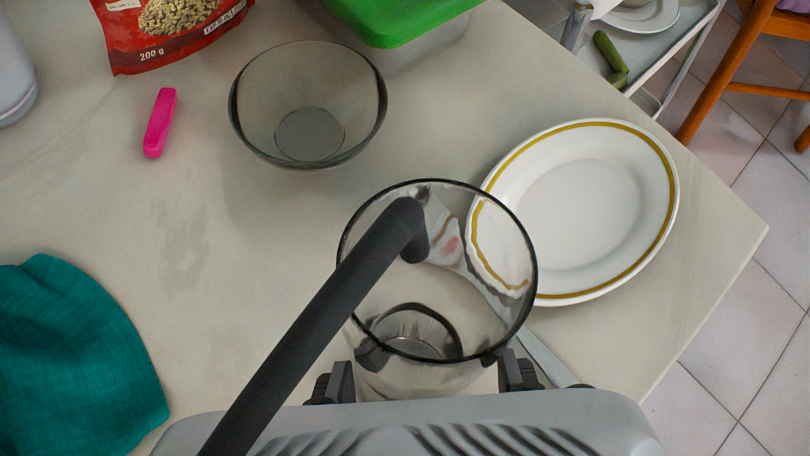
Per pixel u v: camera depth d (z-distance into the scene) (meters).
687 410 1.181
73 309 0.400
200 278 0.418
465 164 0.466
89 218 0.431
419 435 0.107
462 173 0.463
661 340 0.416
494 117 0.485
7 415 0.353
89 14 0.516
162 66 0.492
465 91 0.494
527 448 0.102
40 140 0.457
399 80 0.495
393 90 0.491
